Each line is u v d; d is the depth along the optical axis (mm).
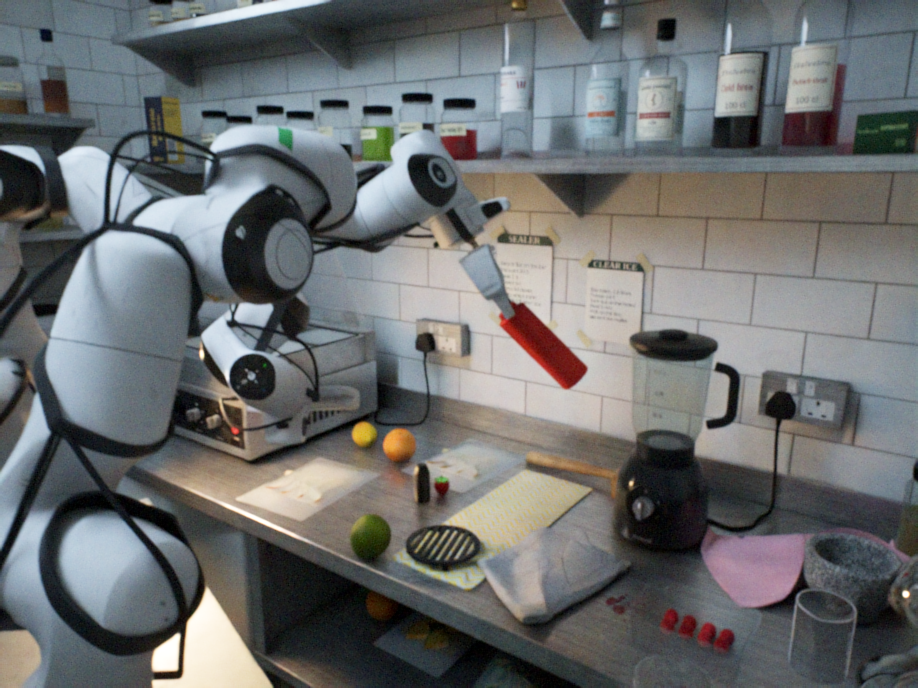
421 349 1809
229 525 1482
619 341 1547
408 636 1535
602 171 1229
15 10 2106
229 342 1064
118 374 590
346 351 1777
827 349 1309
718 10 1304
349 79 1865
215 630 1056
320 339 1901
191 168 1926
